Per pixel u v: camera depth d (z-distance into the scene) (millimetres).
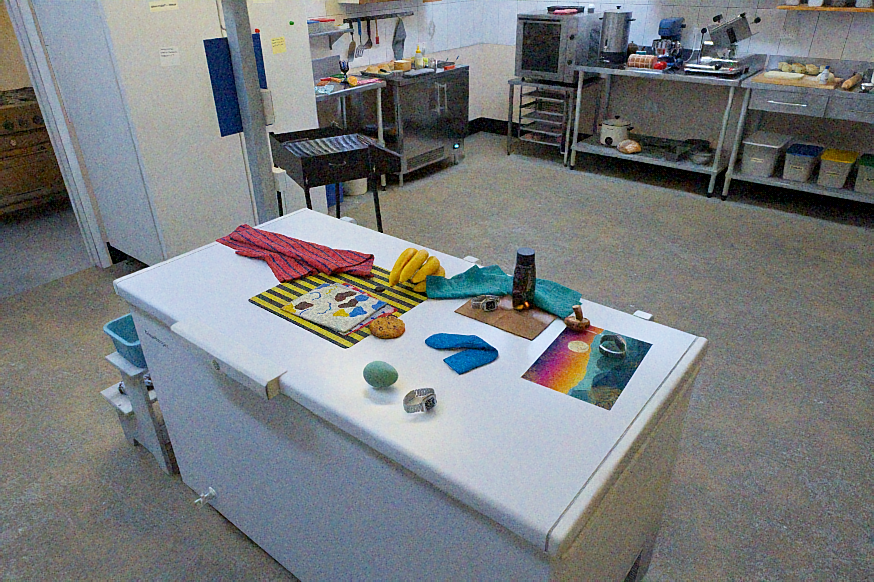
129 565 1969
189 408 1880
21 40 3245
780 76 4261
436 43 5716
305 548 1738
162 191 3251
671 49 4799
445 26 5744
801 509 2126
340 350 1476
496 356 1433
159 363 1889
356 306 1641
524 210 4634
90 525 2111
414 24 5412
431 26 5593
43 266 3907
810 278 3612
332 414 1293
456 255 3960
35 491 2250
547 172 5428
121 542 2047
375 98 4861
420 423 1242
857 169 4680
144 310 1744
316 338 1524
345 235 2083
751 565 1935
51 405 2684
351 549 1545
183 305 1679
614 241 4114
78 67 3154
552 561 1043
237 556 1993
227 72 2082
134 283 1797
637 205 4691
